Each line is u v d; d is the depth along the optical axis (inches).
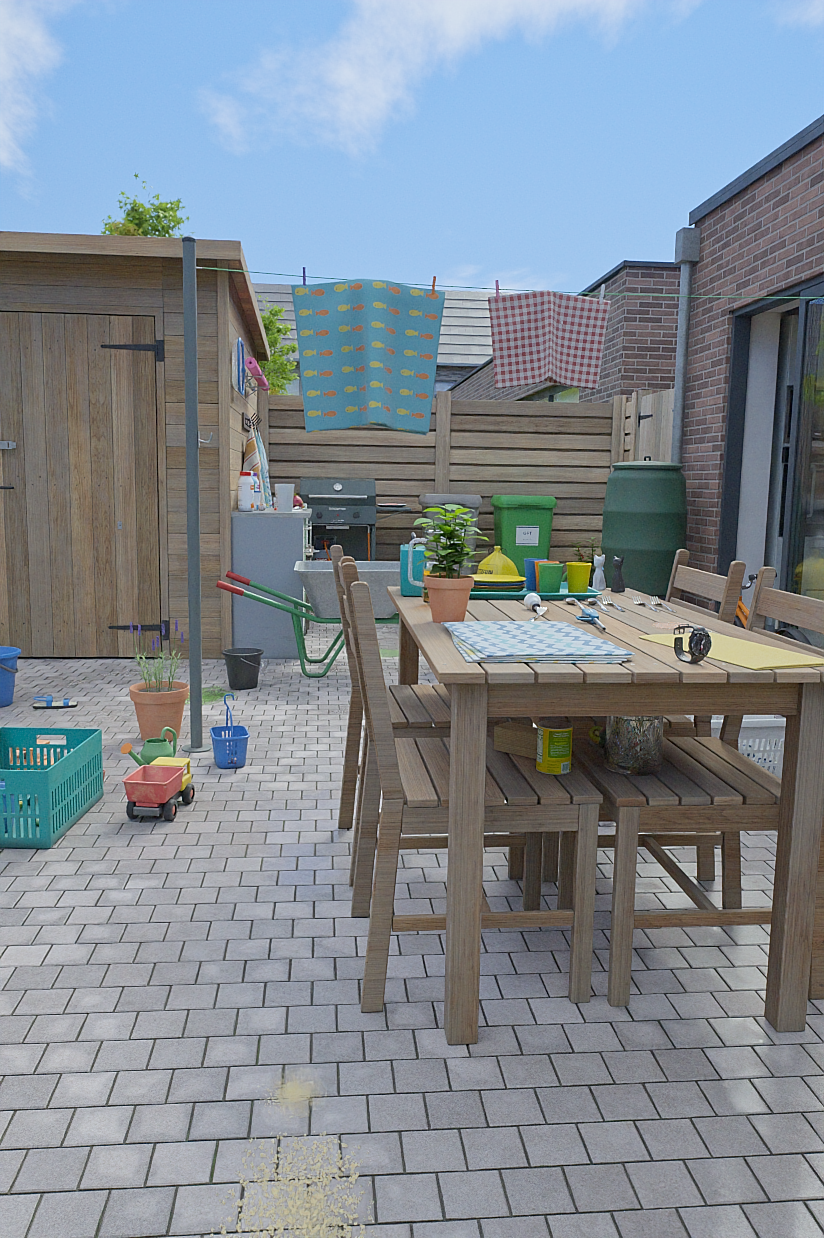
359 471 324.76
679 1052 72.50
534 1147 61.82
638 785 79.38
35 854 108.32
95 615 222.57
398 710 103.98
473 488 329.12
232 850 110.36
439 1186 58.50
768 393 248.09
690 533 269.01
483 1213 56.18
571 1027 75.59
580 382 149.04
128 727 163.91
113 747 151.62
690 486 269.13
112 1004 77.75
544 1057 71.59
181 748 151.70
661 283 329.12
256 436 273.77
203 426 218.93
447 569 89.41
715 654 74.90
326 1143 61.85
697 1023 76.46
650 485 252.22
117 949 86.81
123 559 221.33
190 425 143.63
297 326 143.76
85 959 84.89
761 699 71.79
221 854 109.17
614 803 76.69
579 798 76.49
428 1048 72.47
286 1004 78.19
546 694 70.17
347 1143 61.90
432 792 76.66
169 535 221.69
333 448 322.85
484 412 325.80
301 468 322.82
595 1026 75.78
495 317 146.22
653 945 89.69
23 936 88.90
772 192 220.63
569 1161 60.59
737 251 239.16
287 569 226.12
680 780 80.93
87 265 211.72
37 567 219.79
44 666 215.11
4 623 220.88
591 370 148.78
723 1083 68.83
